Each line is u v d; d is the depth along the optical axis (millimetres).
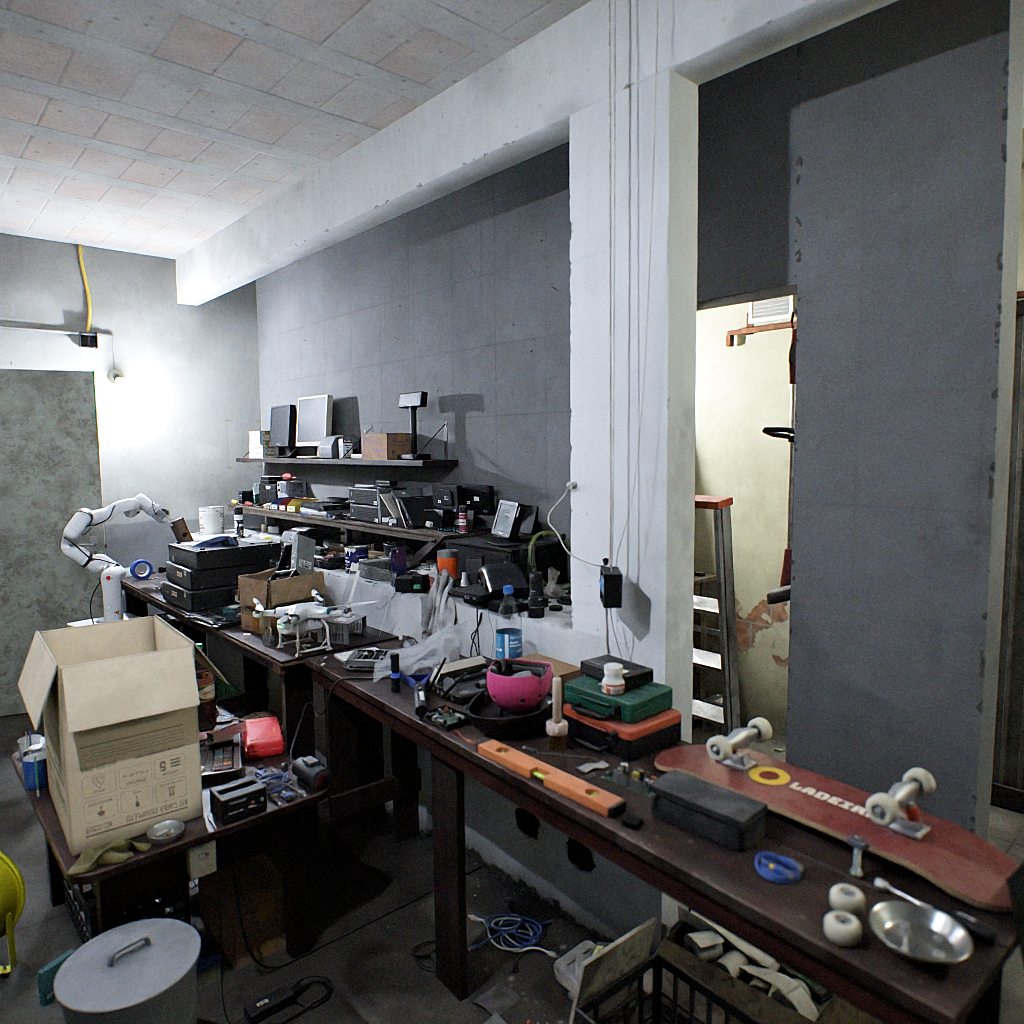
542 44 2230
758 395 3876
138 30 2188
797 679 2338
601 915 2285
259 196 3678
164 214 3934
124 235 4306
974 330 1900
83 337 4523
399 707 2144
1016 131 1873
